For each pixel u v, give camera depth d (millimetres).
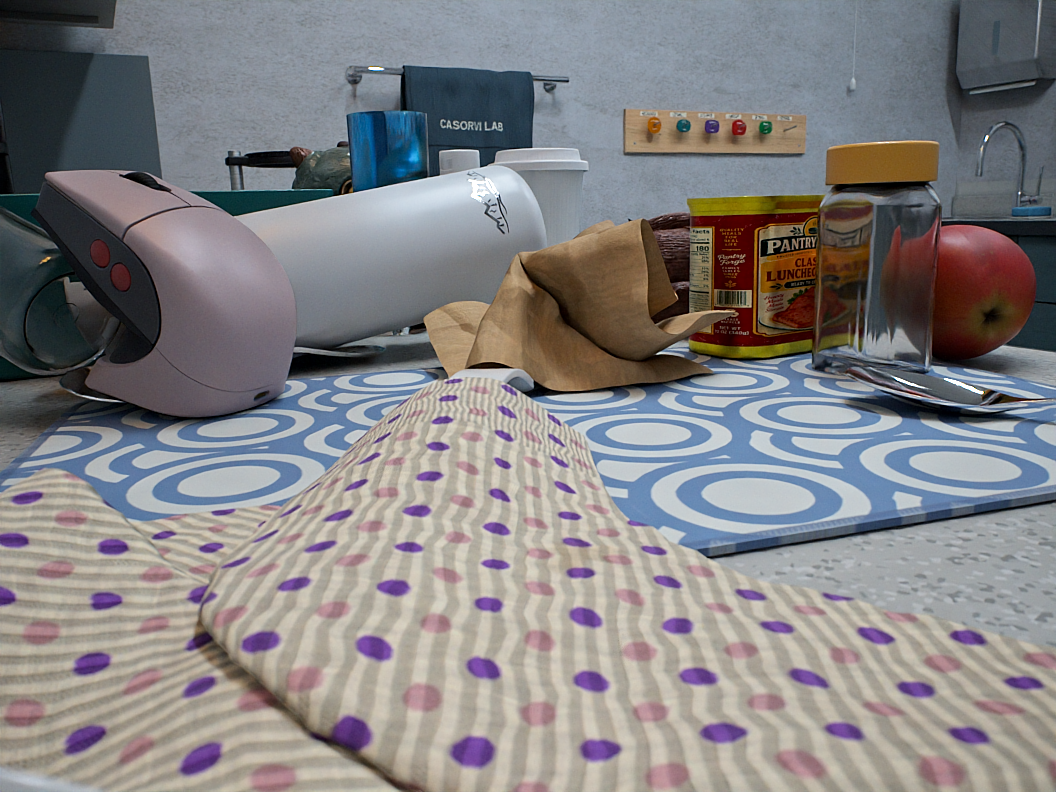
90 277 336
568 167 743
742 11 2489
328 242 438
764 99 2584
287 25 1911
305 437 307
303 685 122
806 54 2631
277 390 364
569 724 123
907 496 226
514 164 740
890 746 112
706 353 446
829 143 2740
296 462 276
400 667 129
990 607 170
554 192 749
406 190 472
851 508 219
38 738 126
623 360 374
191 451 293
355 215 451
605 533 193
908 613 161
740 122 2507
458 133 2056
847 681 134
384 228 452
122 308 332
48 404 391
